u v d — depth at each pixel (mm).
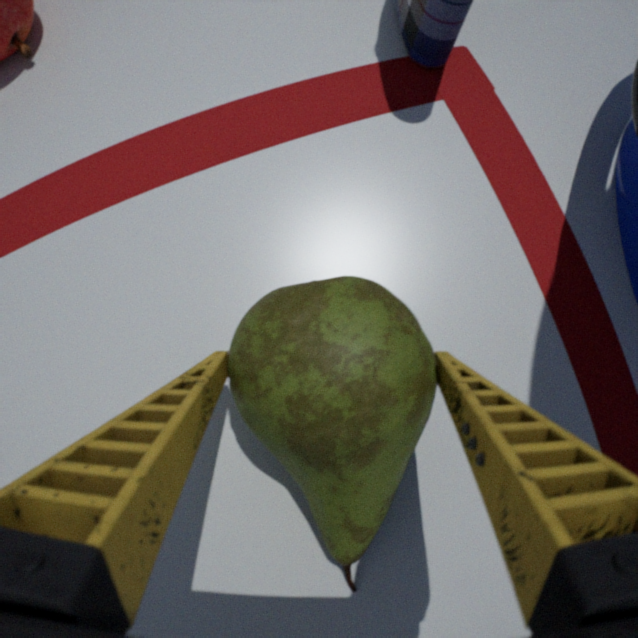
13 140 188
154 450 88
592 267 195
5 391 168
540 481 77
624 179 195
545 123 208
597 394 184
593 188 203
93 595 54
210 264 183
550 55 218
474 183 198
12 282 176
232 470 170
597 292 193
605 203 202
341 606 163
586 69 219
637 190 182
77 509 69
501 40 217
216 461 170
